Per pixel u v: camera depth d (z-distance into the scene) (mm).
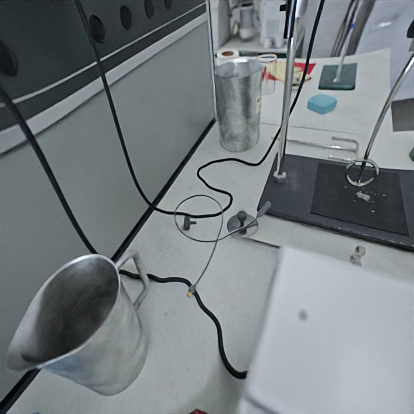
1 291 332
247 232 507
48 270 383
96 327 411
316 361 161
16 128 308
